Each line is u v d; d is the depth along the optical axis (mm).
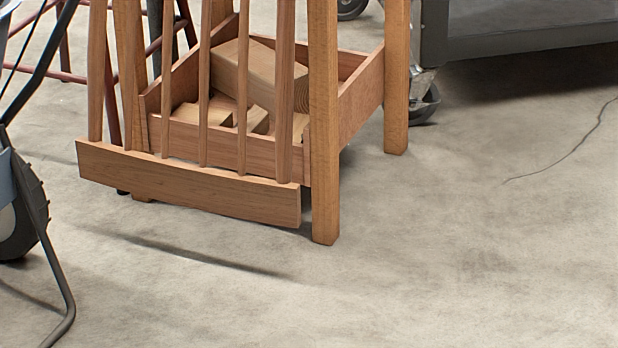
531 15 2860
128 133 2413
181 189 2402
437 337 2287
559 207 2603
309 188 2679
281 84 2251
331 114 2370
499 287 2398
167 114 2367
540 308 2344
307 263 2472
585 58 3109
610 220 2562
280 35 2222
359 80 2572
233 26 2787
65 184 2710
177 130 2524
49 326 2333
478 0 2925
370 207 2618
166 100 2355
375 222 2576
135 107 2535
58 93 3025
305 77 2614
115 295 2403
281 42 2225
